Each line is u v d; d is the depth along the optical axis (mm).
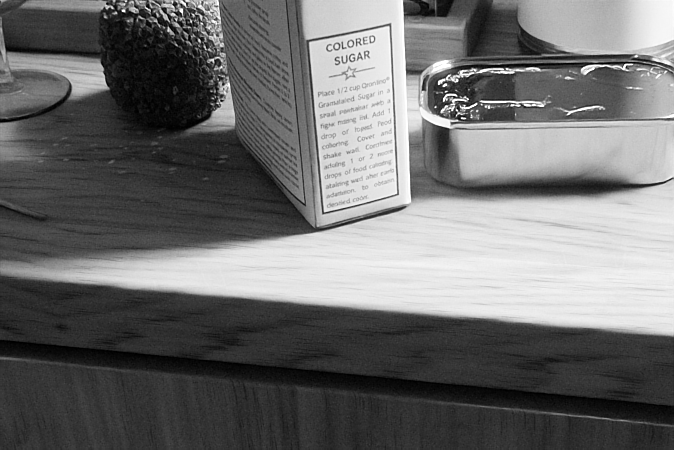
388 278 417
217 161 488
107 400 454
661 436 414
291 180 445
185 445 460
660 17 537
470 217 448
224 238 441
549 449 427
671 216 445
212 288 415
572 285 411
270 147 452
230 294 413
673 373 397
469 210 452
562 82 478
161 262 429
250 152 481
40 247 439
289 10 397
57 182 478
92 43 574
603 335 393
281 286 415
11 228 451
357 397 430
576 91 472
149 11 482
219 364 444
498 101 466
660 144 452
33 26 574
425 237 438
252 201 462
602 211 449
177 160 490
